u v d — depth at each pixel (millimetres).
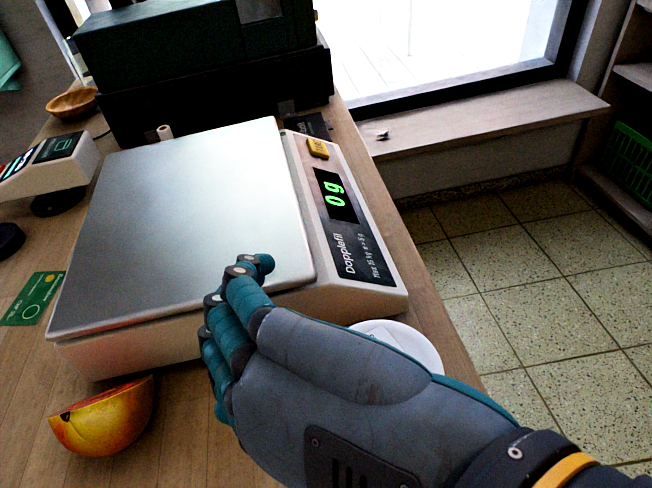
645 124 1635
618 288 1411
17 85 1312
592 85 1563
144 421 341
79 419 312
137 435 341
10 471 368
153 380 377
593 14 1403
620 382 1197
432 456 117
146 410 341
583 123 1673
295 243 366
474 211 1798
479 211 1792
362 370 132
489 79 1568
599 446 1094
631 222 1564
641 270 1445
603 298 1395
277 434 149
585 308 1381
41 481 357
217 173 472
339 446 132
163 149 536
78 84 1092
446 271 1594
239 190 440
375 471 125
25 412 408
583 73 1526
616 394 1176
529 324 1376
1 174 650
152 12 653
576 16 1443
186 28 650
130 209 451
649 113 1549
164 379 407
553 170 1810
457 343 378
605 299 1391
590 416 1148
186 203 440
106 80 691
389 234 493
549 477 100
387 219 512
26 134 1468
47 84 1361
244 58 690
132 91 706
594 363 1248
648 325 1301
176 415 377
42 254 588
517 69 1574
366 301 375
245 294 171
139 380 370
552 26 1525
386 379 129
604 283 1435
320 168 510
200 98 723
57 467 363
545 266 1528
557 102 1474
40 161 598
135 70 685
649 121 1627
